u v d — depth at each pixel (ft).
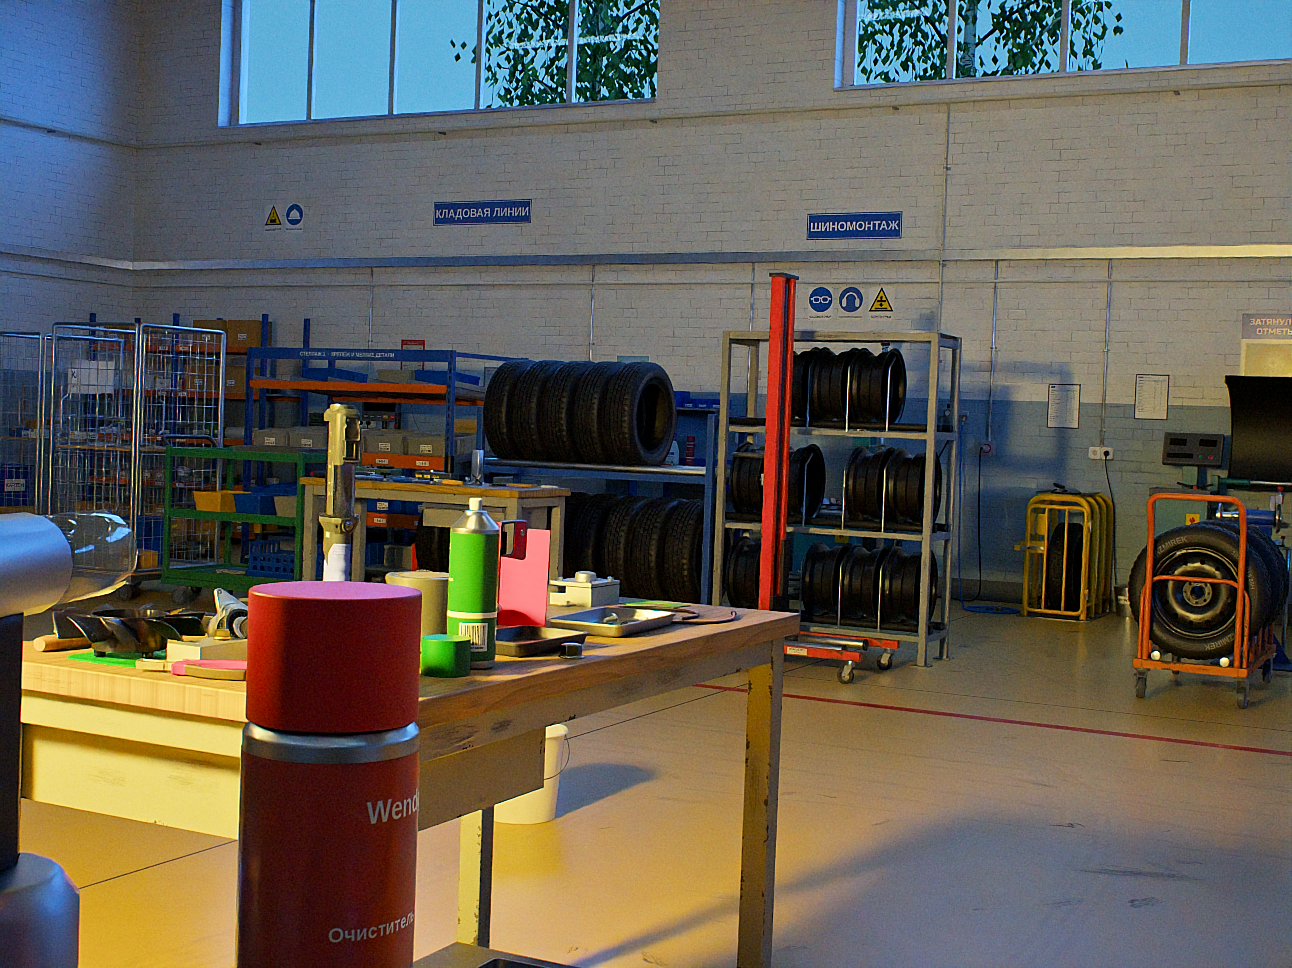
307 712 1.936
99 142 49.840
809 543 37.570
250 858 1.970
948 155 39.426
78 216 49.246
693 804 16.996
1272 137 36.105
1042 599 35.721
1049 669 27.914
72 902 2.291
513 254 44.988
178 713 6.705
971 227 39.190
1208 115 36.711
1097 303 37.866
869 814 16.843
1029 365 38.595
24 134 47.297
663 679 8.506
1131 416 37.545
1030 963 12.253
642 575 29.780
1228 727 22.828
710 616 9.614
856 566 28.387
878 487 29.218
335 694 1.937
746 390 41.883
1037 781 18.768
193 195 50.148
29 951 2.205
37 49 47.564
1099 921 13.389
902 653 29.247
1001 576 38.949
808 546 37.582
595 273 43.835
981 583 39.170
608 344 43.679
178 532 41.346
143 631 7.087
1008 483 38.850
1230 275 36.536
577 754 19.322
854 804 17.270
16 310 47.349
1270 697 25.703
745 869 9.888
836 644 26.948
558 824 15.940
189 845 14.663
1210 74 36.682
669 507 30.050
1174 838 16.297
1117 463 37.699
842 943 12.568
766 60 41.538
